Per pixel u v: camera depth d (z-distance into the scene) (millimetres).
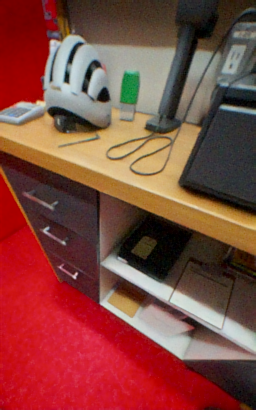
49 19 2189
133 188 258
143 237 682
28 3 844
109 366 935
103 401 846
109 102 376
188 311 505
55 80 309
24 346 984
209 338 746
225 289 552
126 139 359
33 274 1276
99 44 433
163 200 243
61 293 1189
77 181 320
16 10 825
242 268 565
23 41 904
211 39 332
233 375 601
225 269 604
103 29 409
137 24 373
